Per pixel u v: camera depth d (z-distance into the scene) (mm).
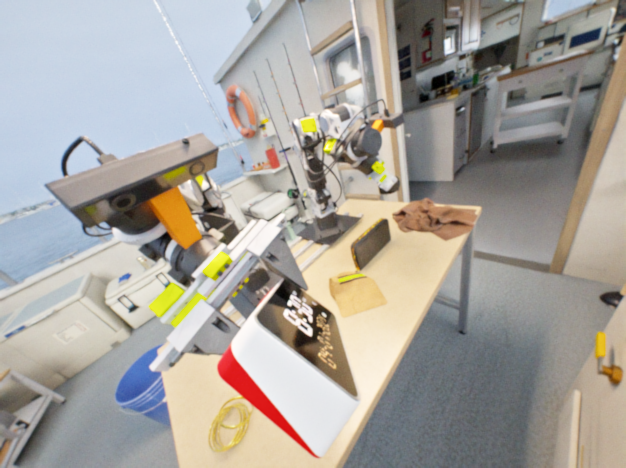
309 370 119
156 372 1286
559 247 1150
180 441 433
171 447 1101
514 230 1600
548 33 4212
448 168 2539
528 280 1243
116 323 1926
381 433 892
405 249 705
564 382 849
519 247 1457
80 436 1316
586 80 4069
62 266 2086
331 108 526
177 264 237
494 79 2936
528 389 864
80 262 2184
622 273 1043
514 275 1297
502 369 942
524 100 4654
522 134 2690
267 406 119
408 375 1035
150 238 222
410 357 1098
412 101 2887
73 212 138
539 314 1077
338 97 1755
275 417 118
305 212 2676
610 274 1075
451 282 1395
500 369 944
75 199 138
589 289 1102
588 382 621
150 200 189
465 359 1016
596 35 3246
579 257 1124
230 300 732
